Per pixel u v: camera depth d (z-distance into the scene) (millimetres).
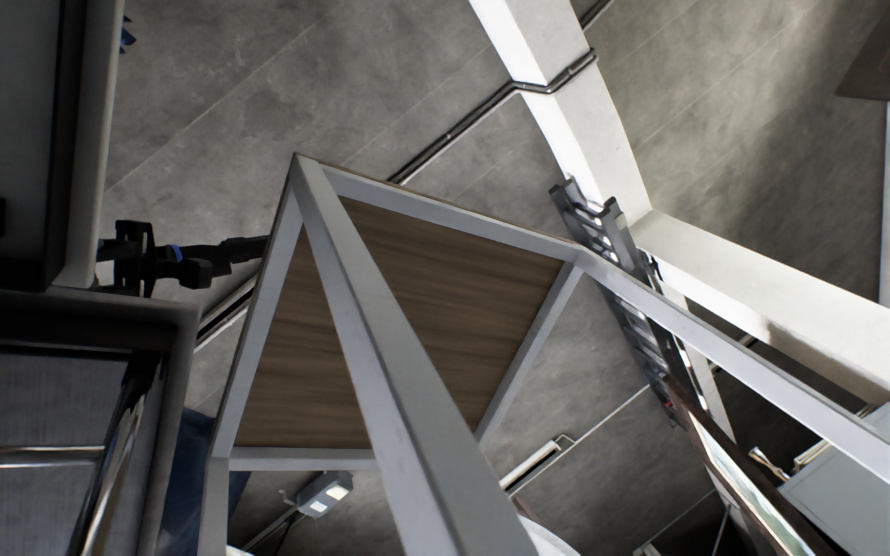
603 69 2298
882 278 4269
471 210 627
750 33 2517
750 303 1818
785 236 3470
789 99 2844
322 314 617
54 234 376
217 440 617
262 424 663
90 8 350
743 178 3017
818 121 3027
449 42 1979
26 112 364
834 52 2802
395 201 553
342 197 554
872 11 2762
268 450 677
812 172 3242
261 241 922
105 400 525
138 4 1566
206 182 1888
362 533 3280
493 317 729
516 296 726
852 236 3800
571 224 2555
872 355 1486
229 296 2127
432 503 134
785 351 1809
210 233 1984
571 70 1899
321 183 432
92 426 534
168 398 552
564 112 2000
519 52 1895
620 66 2324
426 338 699
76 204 404
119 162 1750
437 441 155
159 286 2008
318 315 615
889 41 2348
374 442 177
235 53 1725
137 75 1651
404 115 2051
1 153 370
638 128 2536
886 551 1201
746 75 2639
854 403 5469
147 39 1616
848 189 3485
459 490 138
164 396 492
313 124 1933
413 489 145
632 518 4739
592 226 2289
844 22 2722
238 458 644
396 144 2097
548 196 2527
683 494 4916
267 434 675
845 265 3968
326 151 2001
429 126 2114
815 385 4853
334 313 257
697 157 2789
